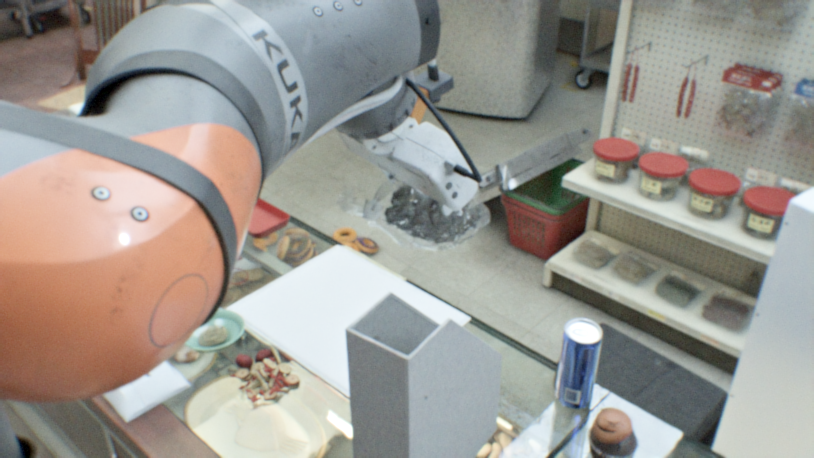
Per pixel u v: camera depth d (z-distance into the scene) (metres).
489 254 3.220
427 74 0.827
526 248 3.220
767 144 2.504
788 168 2.489
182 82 0.426
